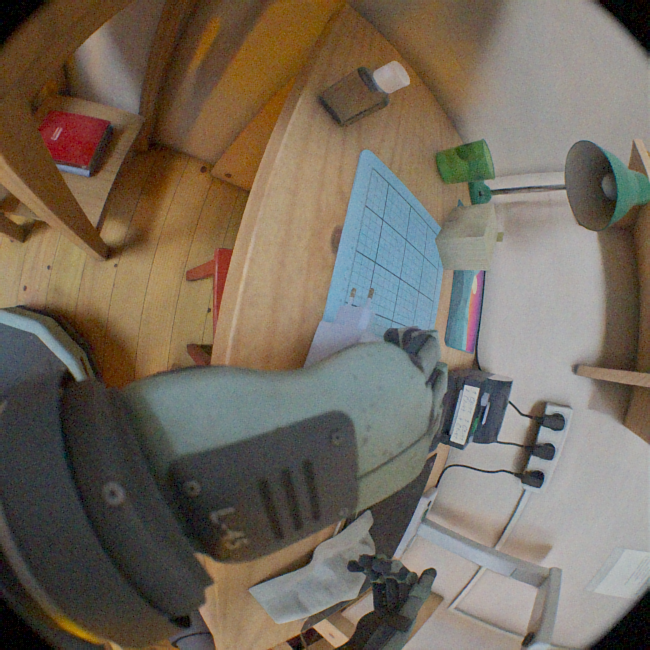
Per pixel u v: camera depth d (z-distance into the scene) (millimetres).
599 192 201
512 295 499
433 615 371
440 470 527
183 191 730
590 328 340
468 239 293
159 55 241
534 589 223
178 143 635
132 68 281
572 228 378
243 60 327
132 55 242
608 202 192
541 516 315
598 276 329
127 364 676
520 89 242
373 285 246
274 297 179
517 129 345
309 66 177
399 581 128
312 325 205
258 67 350
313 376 59
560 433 327
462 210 357
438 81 314
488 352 529
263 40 276
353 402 56
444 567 434
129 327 674
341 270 215
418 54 264
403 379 63
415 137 293
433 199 332
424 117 314
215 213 823
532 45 137
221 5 178
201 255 815
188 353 796
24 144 68
